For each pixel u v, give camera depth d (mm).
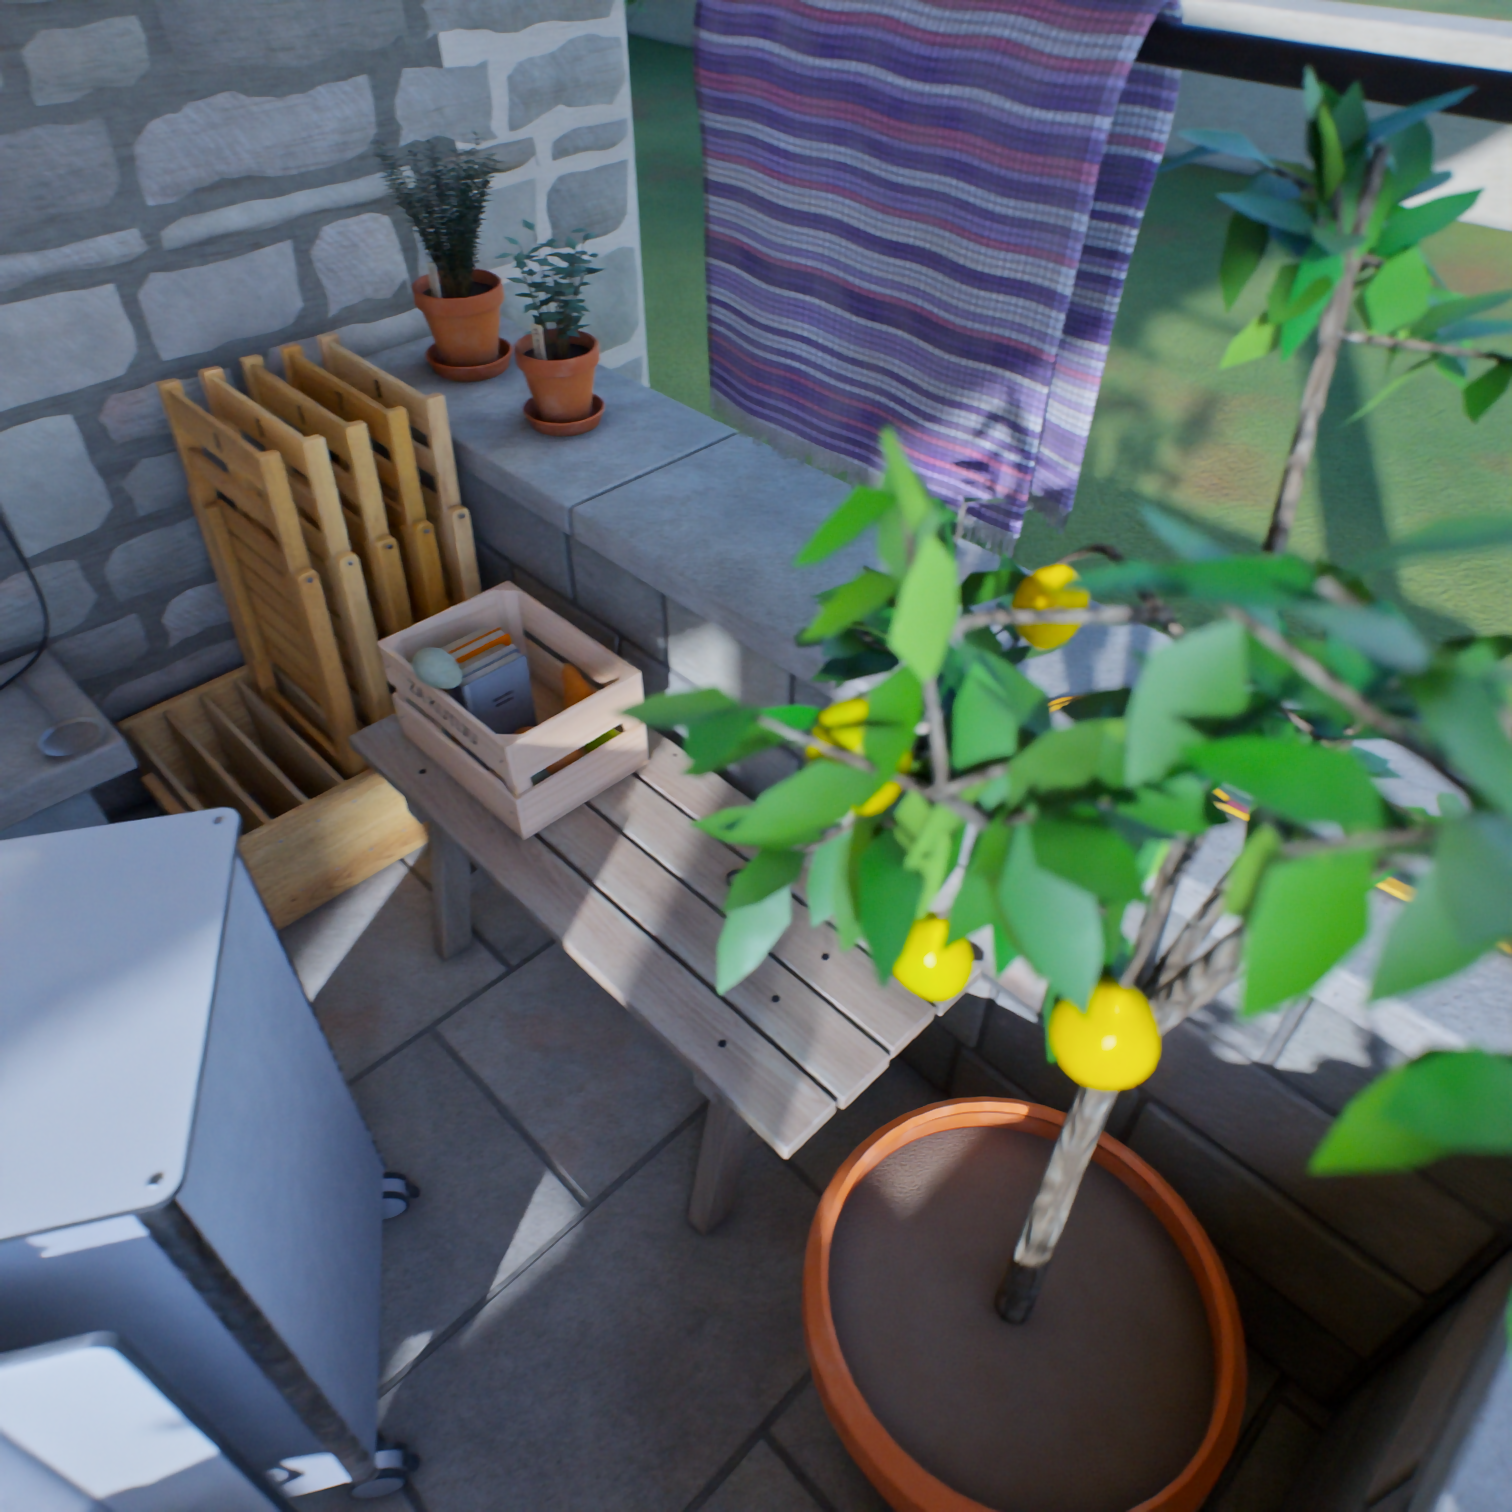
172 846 1159
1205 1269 1308
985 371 1270
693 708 553
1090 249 1224
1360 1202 1316
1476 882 318
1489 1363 890
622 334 2711
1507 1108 360
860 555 1716
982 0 1100
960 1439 1206
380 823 2222
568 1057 1967
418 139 2145
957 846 797
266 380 1992
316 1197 1337
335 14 1932
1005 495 1340
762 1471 1505
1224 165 5990
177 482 2124
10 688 1998
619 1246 1723
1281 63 956
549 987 2077
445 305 2055
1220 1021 1328
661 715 551
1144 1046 590
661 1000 1523
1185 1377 1254
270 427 1874
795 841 709
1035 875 494
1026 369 1234
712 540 1746
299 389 2094
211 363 2077
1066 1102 1653
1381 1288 1354
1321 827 1290
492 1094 1918
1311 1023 1236
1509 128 5083
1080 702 598
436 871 2006
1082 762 489
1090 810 462
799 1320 1645
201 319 2015
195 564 2234
